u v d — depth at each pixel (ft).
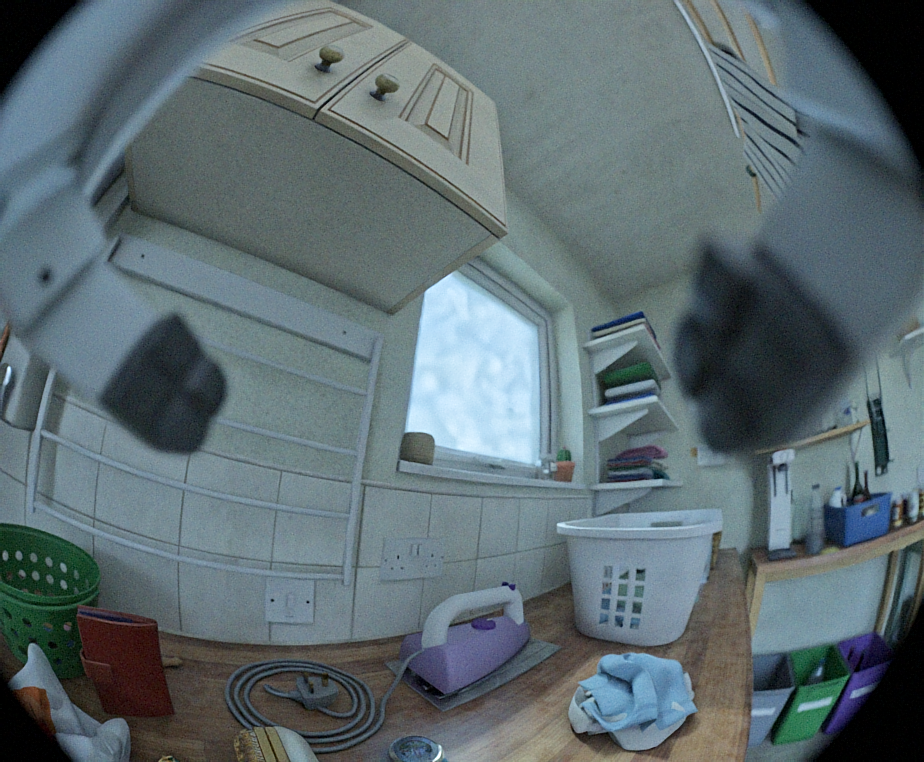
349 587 1.453
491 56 2.003
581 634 1.491
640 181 3.166
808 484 2.034
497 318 3.638
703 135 2.048
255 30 0.548
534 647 1.375
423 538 1.821
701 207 3.130
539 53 1.858
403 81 1.095
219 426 1.235
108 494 0.759
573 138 2.863
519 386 3.632
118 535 0.738
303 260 1.538
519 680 1.026
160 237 1.090
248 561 1.157
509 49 1.881
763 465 2.826
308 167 0.966
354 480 1.531
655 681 0.611
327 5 0.871
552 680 0.989
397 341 2.051
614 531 1.481
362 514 1.635
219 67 0.458
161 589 0.803
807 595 1.309
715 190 2.729
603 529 1.540
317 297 1.725
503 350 3.572
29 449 0.443
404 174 1.020
